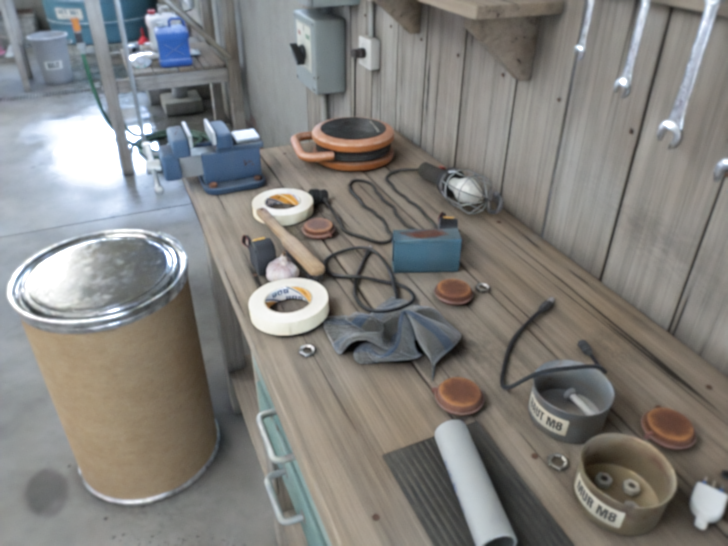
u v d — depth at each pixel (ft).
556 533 2.133
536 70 3.690
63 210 10.318
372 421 2.596
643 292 3.264
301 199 4.226
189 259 8.994
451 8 3.356
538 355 2.970
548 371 2.548
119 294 4.544
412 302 3.283
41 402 6.485
